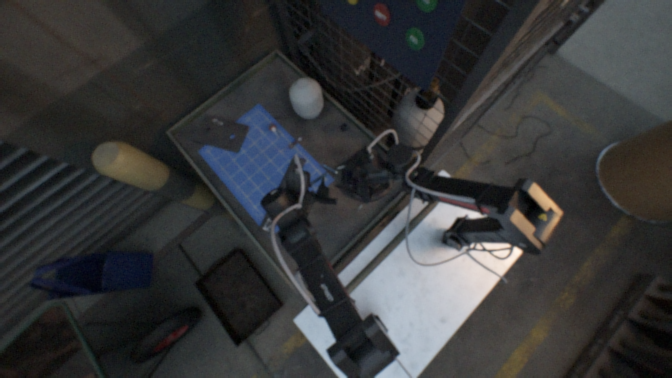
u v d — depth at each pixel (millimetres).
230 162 954
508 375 1412
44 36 619
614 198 1636
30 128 726
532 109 1891
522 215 469
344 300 408
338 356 362
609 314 1473
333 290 427
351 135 966
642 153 1458
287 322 1547
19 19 572
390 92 1548
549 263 1572
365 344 411
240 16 918
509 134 1841
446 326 752
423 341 744
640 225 1612
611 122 1829
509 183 1733
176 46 839
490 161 1787
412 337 748
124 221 1665
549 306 1502
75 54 681
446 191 559
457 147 1831
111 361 1530
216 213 1351
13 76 629
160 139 1046
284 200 557
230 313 1574
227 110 1027
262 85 1055
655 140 1411
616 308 1469
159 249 1717
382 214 844
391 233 841
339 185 715
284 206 557
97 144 883
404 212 859
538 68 1994
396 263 812
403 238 738
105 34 695
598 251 1578
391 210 1354
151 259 1679
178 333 1470
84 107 780
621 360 1325
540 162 1767
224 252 1691
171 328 1287
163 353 1338
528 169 1756
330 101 994
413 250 821
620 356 1300
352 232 859
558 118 1859
